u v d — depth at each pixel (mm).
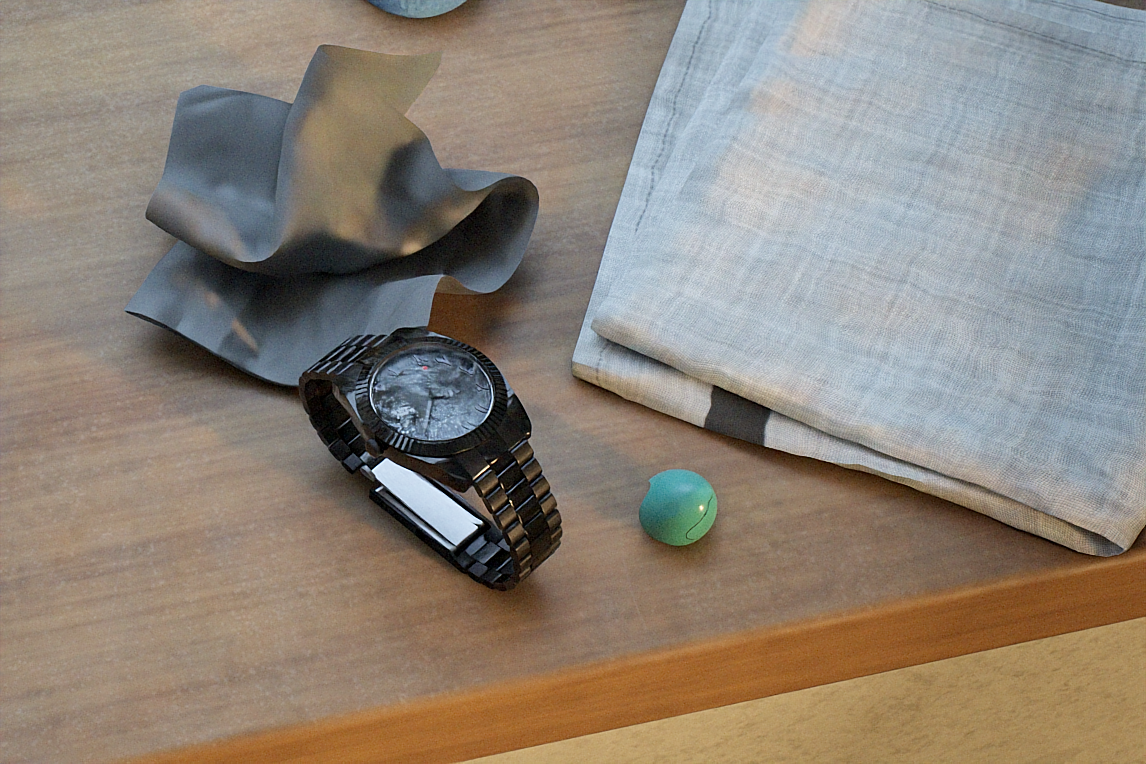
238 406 654
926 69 734
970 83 729
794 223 688
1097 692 734
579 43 759
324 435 632
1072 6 762
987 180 699
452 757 607
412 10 764
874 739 723
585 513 626
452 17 769
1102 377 640
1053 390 640
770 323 660
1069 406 635
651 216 697
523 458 586
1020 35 744
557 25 765
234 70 753
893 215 689
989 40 743
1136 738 764
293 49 760
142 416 652
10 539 624
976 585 608
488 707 592
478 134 730
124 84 749
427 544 619
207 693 589
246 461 641
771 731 704
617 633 599
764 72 730
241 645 598
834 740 717
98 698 588
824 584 608
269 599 608
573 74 748
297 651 597
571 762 690
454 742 601
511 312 677
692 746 699
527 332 672
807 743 715
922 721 721
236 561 617
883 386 641
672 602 605
